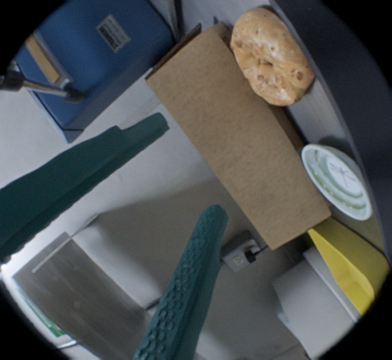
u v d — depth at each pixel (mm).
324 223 303
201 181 600
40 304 393
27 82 212
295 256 633
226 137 234
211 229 106
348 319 354
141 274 686
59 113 365
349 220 256
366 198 144
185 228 639
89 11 318
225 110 225
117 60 342
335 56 77
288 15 74
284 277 588
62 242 571
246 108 222
